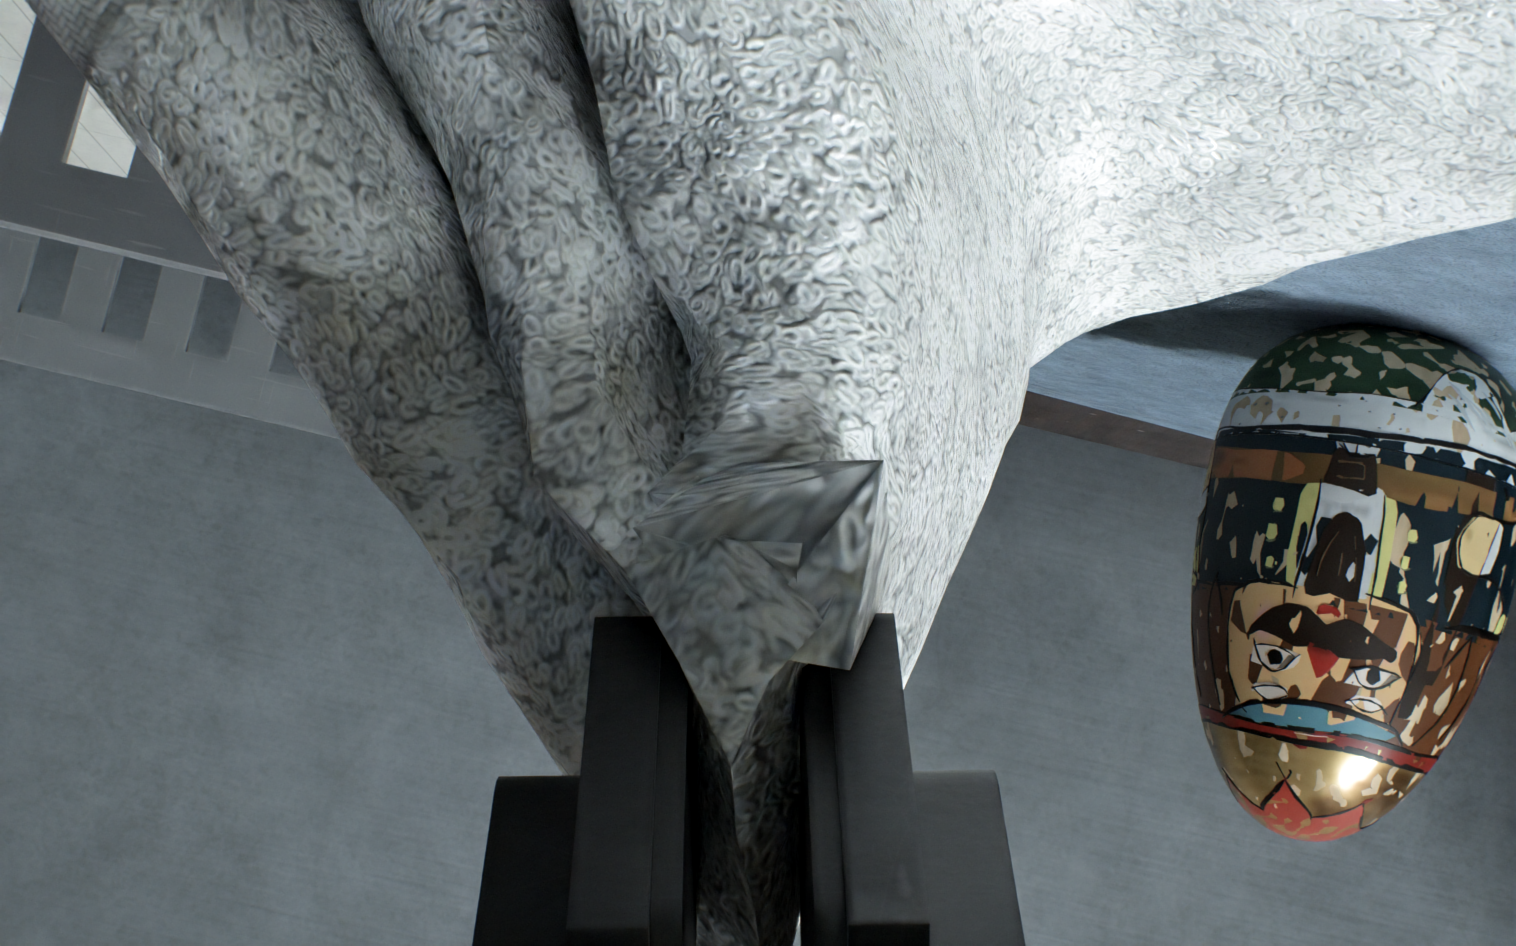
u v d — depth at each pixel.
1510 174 0.251
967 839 0.174
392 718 0.816
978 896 0.168
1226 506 0.540
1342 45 0.239
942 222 0.204
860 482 0.175
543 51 0.205
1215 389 0.664
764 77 0.187
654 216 0.191
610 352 0.194
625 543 0.184
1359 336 0.537
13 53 0.545
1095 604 0.832
